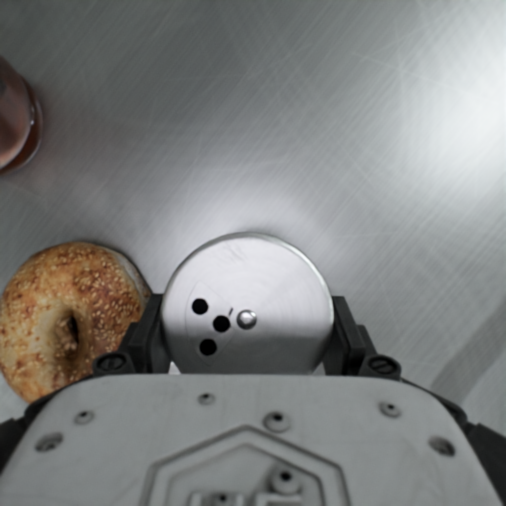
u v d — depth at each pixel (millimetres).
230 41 250
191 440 90
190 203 256
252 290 158
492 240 254
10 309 228
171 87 252
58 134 255
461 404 261
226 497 76
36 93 254
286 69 250
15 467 86
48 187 257
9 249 260
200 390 104
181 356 160
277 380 108
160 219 257
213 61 251
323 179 254
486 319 257
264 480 82
